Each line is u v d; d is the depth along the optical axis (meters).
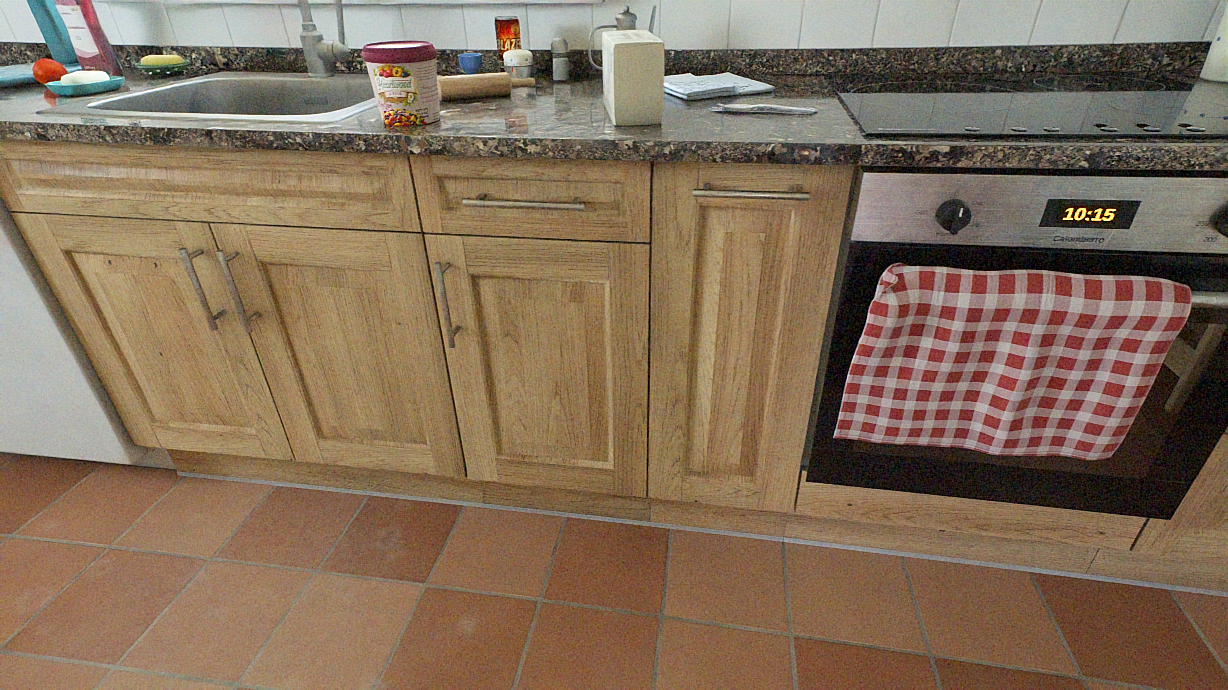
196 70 1.590
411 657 1.217
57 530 1.517
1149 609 1.283
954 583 1.337
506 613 1.292
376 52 0.976
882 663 1.190
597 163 0.999
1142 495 1.097
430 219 1.098
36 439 1.551
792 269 1.036
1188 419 1.013
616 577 1.361
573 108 1.137
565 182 1.032
